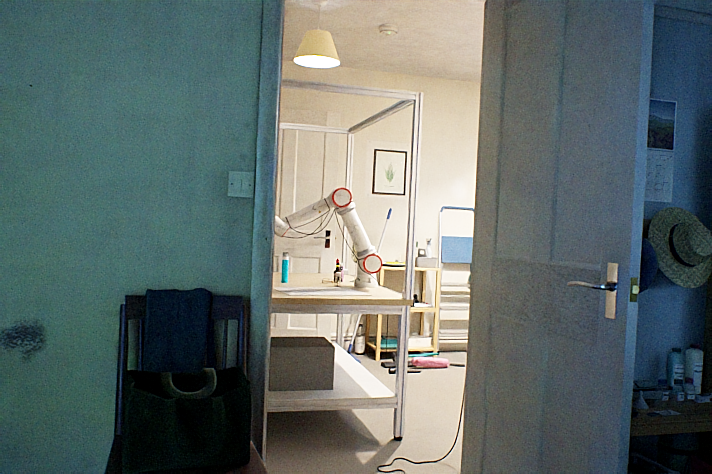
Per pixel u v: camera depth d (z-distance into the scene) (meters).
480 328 2.348
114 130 2.034
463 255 5.727
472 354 2.398
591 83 1.813
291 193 5.169
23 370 1.986
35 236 1.981
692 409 2.342
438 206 5.720
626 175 1.650
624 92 1.667
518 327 2.127
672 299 2.664
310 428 3.457
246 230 2.162
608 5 1.753
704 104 2.672
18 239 1.968
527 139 2.116
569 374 1.861
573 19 1.901
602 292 1.722
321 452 3.105
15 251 1.967
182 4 2.076
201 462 1.591
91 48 2.005
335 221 5.200
